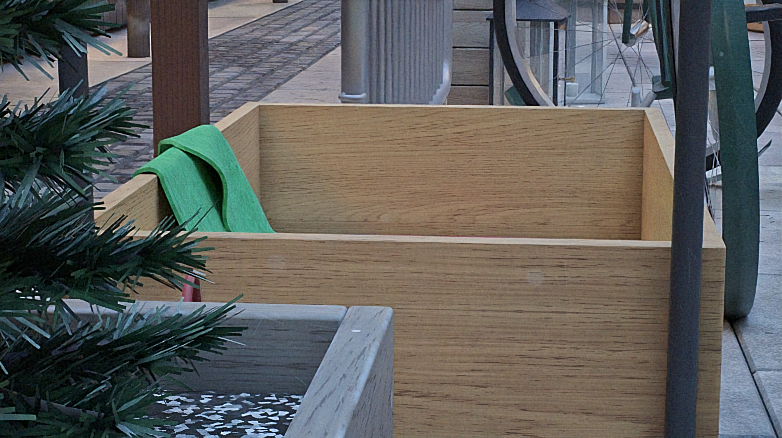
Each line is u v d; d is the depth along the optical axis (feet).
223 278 4.258
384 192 6.963
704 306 4.159
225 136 6.248
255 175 6.896
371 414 2.403
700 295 4.091
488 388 4.245
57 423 2.014
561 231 6.925
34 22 2.227
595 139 6.846
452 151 6.908
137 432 2.076
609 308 4.182
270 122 6.955
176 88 6.976
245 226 5.913
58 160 2.123
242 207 5.958
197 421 2.536
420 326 4.233
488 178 6.914
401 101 9.954
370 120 6.916
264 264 4.242
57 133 2.130
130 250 2.251
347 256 4.219
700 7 3.902
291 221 7.020
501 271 4.190
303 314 2.672
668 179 5.340
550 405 4.238
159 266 2.282
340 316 2.667
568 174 6.881
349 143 6.941
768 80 11.690
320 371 2.347
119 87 18.652
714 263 4.138
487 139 6.886
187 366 2.470
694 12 3.906
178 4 6.915
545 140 6.865
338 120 6.928
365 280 4.225
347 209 6.990
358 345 2.481
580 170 6.874
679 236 4.034
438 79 13.021
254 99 17.543
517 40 12.662
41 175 2.186
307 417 2.138
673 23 9.557
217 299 4.269
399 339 4.244
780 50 11.526
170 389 2.709
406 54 10.291
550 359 4.218
